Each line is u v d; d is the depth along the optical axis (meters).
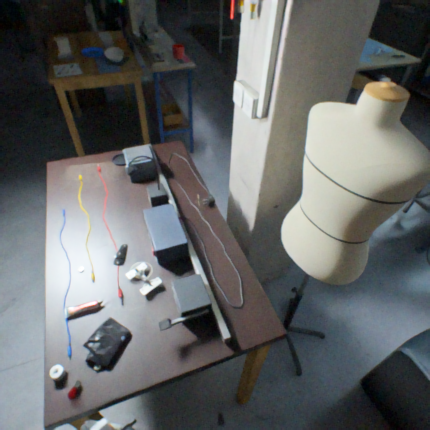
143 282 1.065
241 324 0.969
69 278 1.066
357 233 0.986
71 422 0.864
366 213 0.894
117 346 0.888
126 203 1.348
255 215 1.532
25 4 2.886
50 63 2.503
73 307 0.972
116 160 1.569
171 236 1.110
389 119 0.784
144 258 1.139
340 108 0.897
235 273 1.105
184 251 1.120
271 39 0.984
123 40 2.684
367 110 0.795
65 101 2.427
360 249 1.047
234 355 0.909
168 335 0.935
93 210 1.309
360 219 0.923
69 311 0.963
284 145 1.274
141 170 1.418
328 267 1.090
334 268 1.083
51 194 1.372
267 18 1.026
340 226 0.989
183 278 0.996
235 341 0.929
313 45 1.013
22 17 5.624
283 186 1.453
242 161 1.514
